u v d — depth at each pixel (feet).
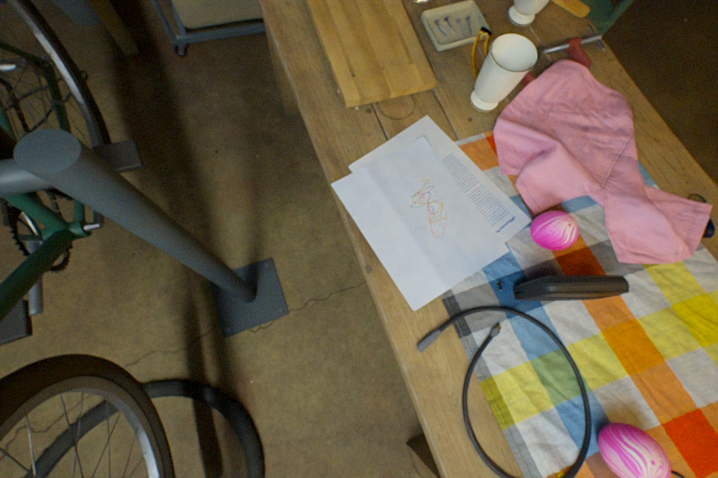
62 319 4.250
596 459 1.835
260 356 4.299
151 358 4.192
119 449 3.907
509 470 1.778
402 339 1.919
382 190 2.195
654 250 2.238
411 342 1.919
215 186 4.965
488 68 2.197
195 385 4.024
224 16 5.327
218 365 4.227
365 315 4.581
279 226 4.865
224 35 5.498
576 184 2.277
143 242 4.614
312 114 2.343
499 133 2.407
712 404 1.986
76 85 3.933
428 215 2.177
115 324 4.276
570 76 2.564
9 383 1.936
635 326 2.080
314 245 4.825
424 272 2.053
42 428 3.919
